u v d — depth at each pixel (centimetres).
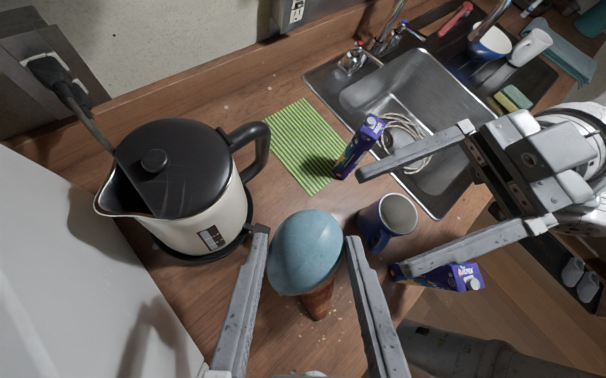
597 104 19.4
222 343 11.5
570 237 175.0
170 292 38.5
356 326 42.5
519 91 75.5
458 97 78.2
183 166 23.9
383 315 12.9
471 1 97.4
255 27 47.9
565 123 16.5
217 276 40.7
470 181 60.6
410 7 84.6
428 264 17.8
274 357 38.2
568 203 17.0
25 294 15.0
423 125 91.8
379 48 66.6
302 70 63.2
